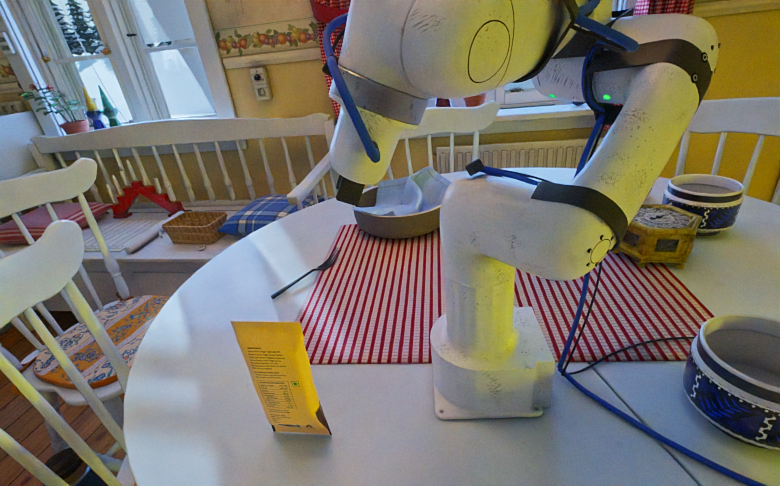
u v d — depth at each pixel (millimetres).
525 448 452
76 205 2075
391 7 263
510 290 448
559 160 1816
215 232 1736
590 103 417
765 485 386
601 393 507
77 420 1547
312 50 1827
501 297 441
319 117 1836
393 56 275
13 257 683
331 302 741
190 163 2240
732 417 408
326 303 740
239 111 2045
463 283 436
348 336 651
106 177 2212
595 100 424
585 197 322
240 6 1809
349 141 311
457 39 243
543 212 338
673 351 552
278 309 743
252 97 1999
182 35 2091
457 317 466
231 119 1917
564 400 503
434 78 261
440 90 271
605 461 430
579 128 1799
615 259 770
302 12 1776
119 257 1710
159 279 1750
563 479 418
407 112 304
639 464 423
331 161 333
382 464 453
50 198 1242
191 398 571
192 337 696
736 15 1515
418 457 456
